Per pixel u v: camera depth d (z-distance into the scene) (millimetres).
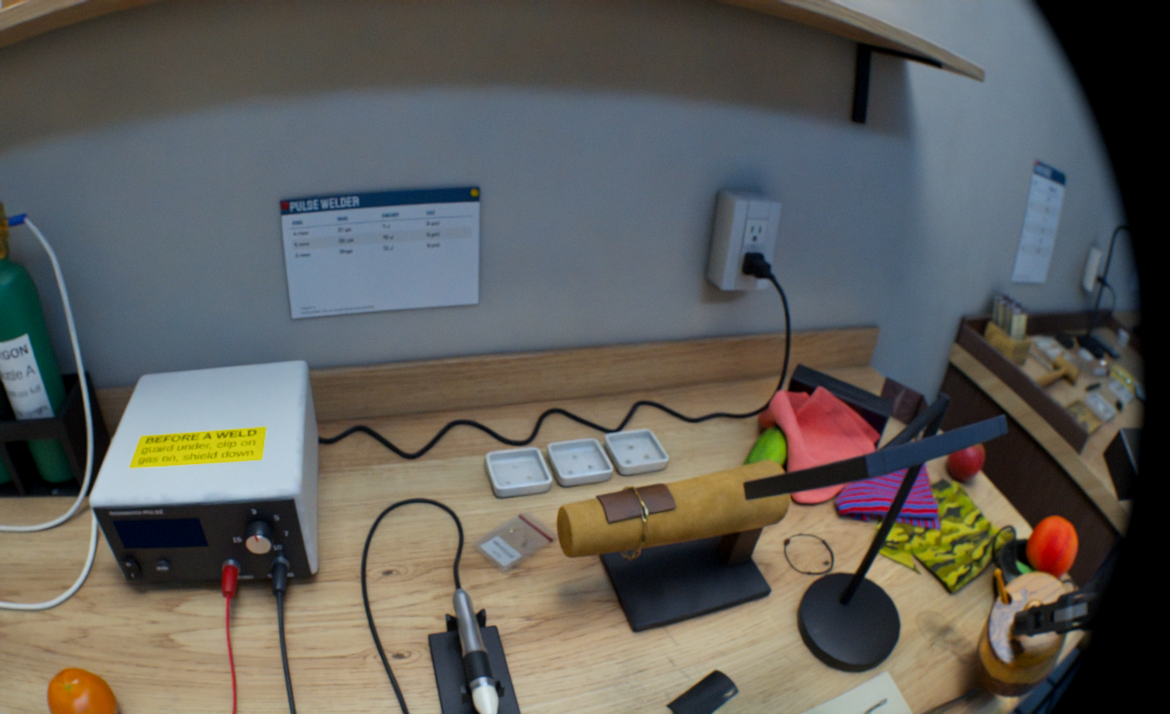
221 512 490
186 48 535
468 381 785
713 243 750
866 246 801
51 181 569
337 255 683
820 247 788
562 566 578
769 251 726
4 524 577
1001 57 647
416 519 634
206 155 600
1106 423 684
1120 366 890
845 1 596
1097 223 898
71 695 363
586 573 570
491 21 580
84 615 490
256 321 709
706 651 481
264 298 696
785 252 783
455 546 602
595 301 773
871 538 576
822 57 639
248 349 725
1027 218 833
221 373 648
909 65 651
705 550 574
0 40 400
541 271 740
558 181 685
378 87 599
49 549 556
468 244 703
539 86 625
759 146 696
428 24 572
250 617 515
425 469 703
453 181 667
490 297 746
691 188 714
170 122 572
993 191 789
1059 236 885
